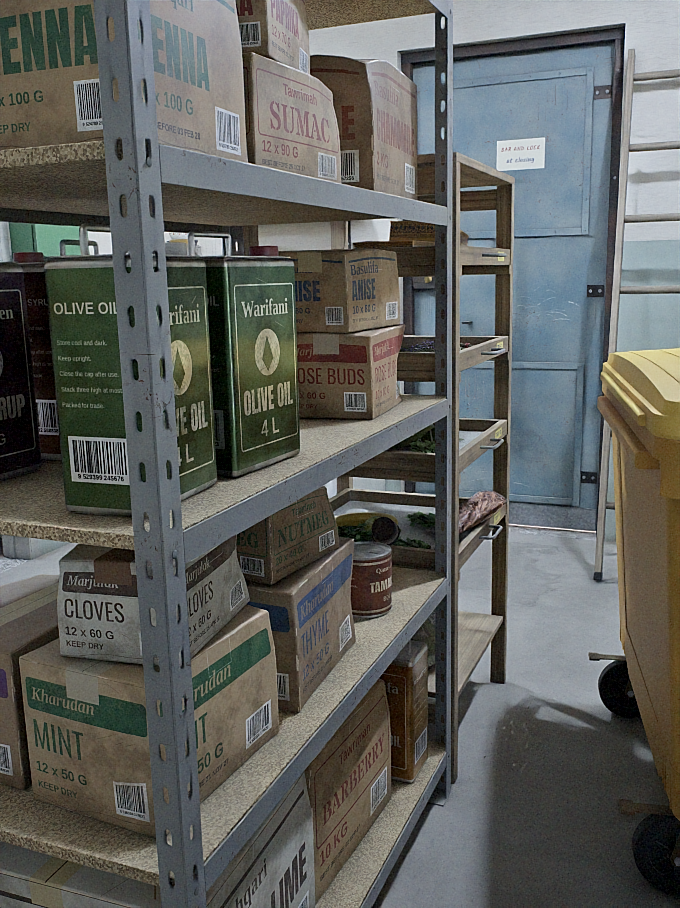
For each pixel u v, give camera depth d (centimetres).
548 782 199.7
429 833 182.5
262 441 113.0
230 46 102.1
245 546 126.9
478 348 197.8
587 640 275.4
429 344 225.6
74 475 92.9
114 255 80.1
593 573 335.8
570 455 382.3
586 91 350.3
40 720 104.3
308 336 150.7
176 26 90.9
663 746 163.1
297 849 130.2
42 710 103.8
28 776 110.2
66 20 84.1
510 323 227.4
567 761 208.0
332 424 147.1
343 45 375.3
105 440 90.7
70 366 90.2
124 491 91.2
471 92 367.8
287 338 116.6
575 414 378.0
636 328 353.0
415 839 180.7
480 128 369.3
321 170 125.8
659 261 344.8
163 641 86.9
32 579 132.8
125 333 81.3
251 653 114.3
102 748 100.3
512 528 396.7
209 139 98.6
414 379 187.1
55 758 104.3
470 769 205.6
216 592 108.5
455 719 197.1
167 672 87.5
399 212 142.2
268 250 113.9
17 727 108.2
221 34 99.9
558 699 238.1
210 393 102.7
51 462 121.5
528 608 302.6
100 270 86.8
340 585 142.4
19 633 112.3
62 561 101.6
